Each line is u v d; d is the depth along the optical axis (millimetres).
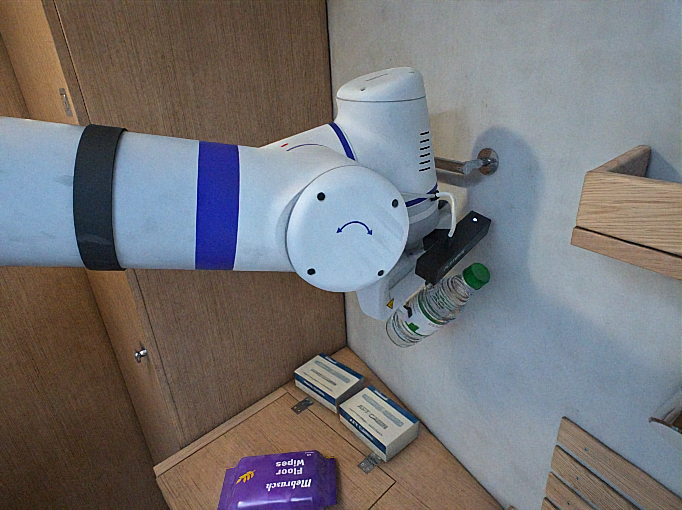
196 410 874
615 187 283
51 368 1069
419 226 500
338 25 814
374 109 417
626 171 337
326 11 841
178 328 792
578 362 515
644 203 270
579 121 440
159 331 766
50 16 541
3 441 1036
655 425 347
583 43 417
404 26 646
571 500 571
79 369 1118
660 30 359
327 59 868
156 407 923
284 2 765
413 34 632
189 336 814
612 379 480
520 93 494
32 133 242
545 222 508
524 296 565
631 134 399
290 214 280
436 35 591
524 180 520
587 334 494
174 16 642
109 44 593
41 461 1113
